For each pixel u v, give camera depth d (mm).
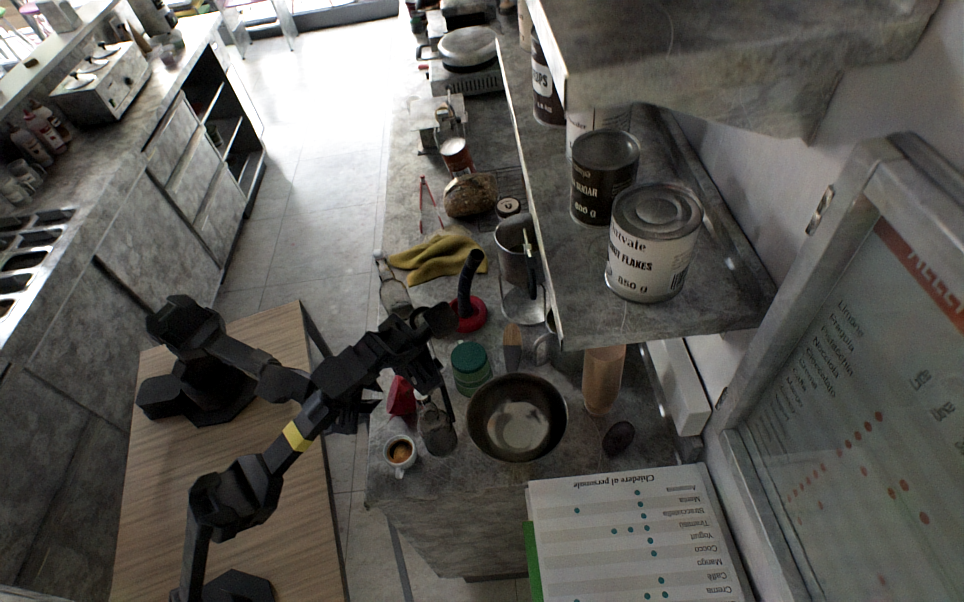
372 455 1087
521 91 1025
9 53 5846
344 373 735
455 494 1021
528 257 1010
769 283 605
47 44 2432
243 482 759
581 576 808
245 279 2837
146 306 2113
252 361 882
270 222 3136
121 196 2033
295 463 1153
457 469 1041
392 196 1653
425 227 1533
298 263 2860
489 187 1484
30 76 2194
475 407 1056
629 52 377
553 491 897
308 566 1008
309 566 1008
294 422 755
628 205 603
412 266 1405
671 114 854
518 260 1075
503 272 1149
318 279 2756
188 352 914
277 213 3185
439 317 802
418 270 1386
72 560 1607
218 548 1055
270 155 3635
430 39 2166
